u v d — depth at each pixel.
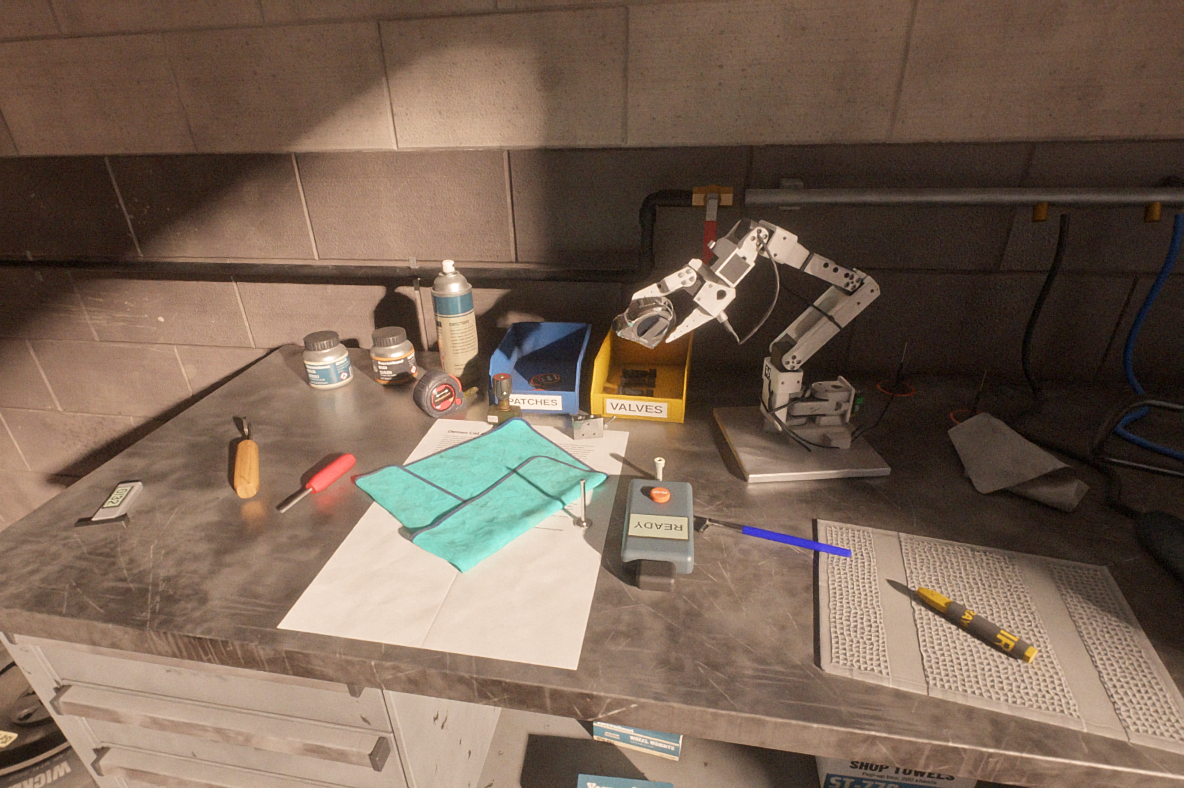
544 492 0.784
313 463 0.870
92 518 0.775
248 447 0.855
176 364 1.414
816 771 1.111
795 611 0.605
